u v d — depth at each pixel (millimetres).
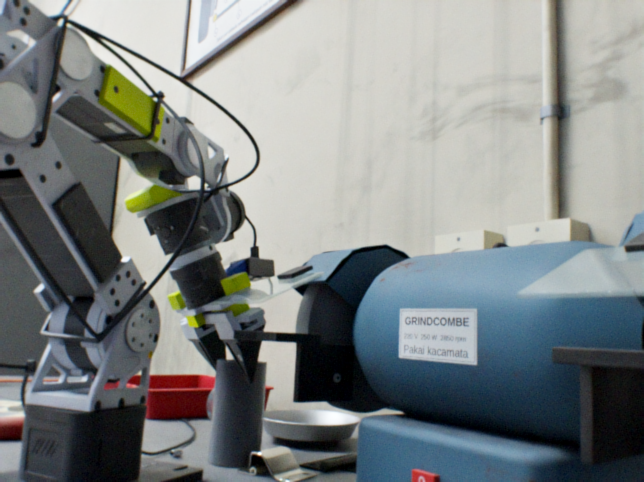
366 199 1042
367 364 470
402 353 430
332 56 1190
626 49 703
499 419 389
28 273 1951
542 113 760
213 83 1630
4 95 417
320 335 496
